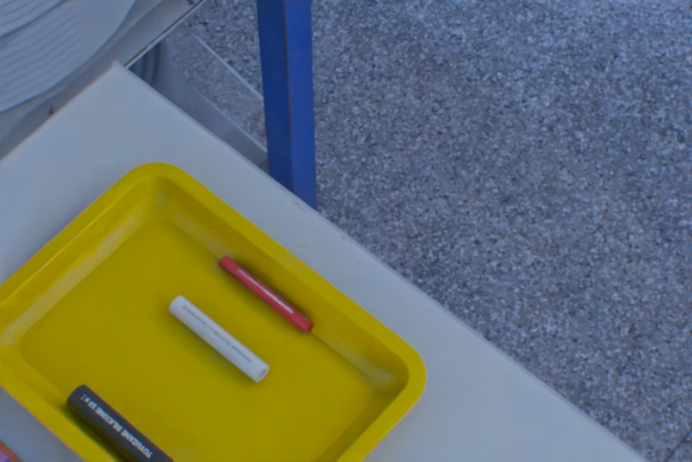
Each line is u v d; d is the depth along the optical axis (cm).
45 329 81.3
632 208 177.1
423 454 78.1
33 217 85.1
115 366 80.2
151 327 81.4
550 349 168.2
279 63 144.3
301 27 141.4
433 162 180.2
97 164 86.8
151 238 84.1
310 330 81.2
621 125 182.9
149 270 83.1
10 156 87.1
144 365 80.3
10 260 83.7
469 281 172.4
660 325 169.6
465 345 81.2
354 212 176.8
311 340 81.0
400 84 185.8
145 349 80.7
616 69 187.0
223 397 79.4
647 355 167.8
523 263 173.5
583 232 175.5
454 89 185.4
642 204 177.4
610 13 191.3
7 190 86.0
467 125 182.8
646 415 164.2
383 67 187.0
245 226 82.5
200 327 80.3
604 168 179.8
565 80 186.1
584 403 164.9
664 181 179.0
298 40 142.4
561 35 189.5
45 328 81.3
